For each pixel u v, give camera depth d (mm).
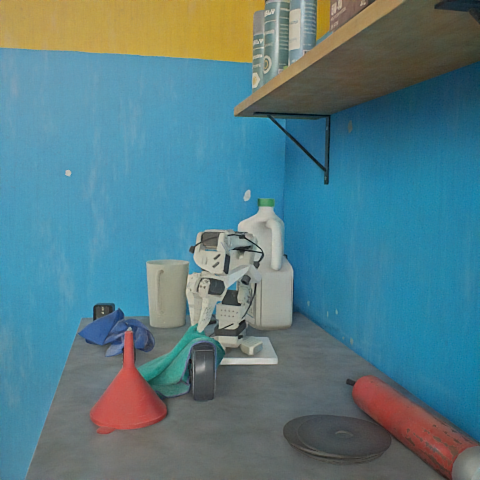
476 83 799
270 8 1223
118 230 1692
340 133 1308
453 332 856
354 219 1229
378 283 1112
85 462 708
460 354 838
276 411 881
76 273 1679
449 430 686
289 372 1071
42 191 1640
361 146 1191
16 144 1615
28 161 1625
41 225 1648
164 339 1292
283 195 1781
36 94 1614
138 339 1195
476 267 799
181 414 864
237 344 1103
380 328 1103
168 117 1691
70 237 1667
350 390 980
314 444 735
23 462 1698
